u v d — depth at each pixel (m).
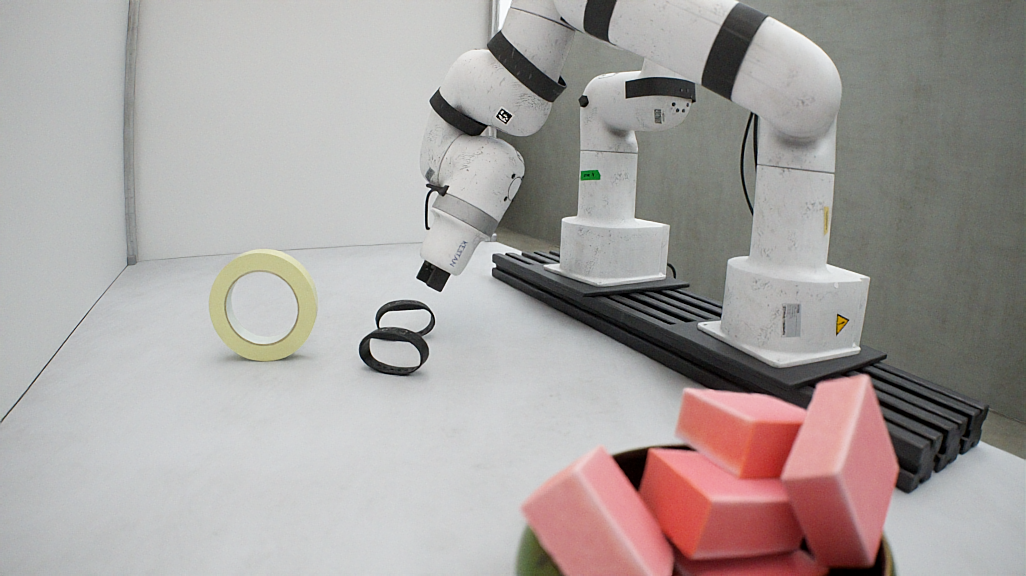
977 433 0.406
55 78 0.571
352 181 1.261
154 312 0.754
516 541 0.336
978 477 0.366
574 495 0.211
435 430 0.473
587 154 0.795
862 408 0.223
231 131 1.126
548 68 0.611
